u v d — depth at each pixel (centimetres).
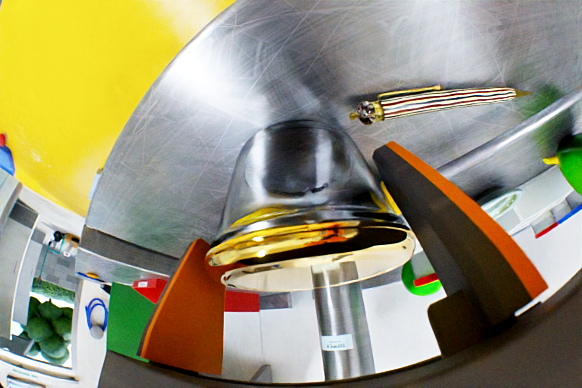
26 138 68.8
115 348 31.4
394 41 5.9
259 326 61.3
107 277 40.1
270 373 47.9
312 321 53.2
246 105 8.1
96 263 25.0
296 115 8.8
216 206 14.6
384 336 40.5
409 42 5.9
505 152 12.0
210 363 5.1
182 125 8.4
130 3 41.6
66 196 138.7
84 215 174.8
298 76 7.2
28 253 164.4
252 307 48.2
